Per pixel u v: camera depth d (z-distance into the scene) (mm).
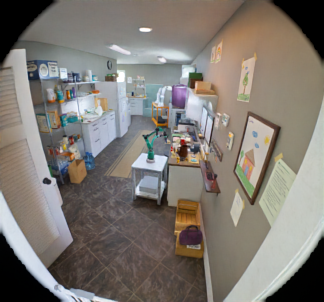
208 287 1346
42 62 2082
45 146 2807
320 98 425
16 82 971
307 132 487
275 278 355
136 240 1883
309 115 479
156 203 2487
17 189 1113
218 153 1535
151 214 2279
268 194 693
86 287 1334
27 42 2047
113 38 2492
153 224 2120
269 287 376
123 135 5256
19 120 1059
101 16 1488
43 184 1336
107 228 2013
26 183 1188
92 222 2079
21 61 962
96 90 4188
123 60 6112
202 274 1531
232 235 1048
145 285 1416
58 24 1593
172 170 2186
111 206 2378
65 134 3321
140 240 1887
